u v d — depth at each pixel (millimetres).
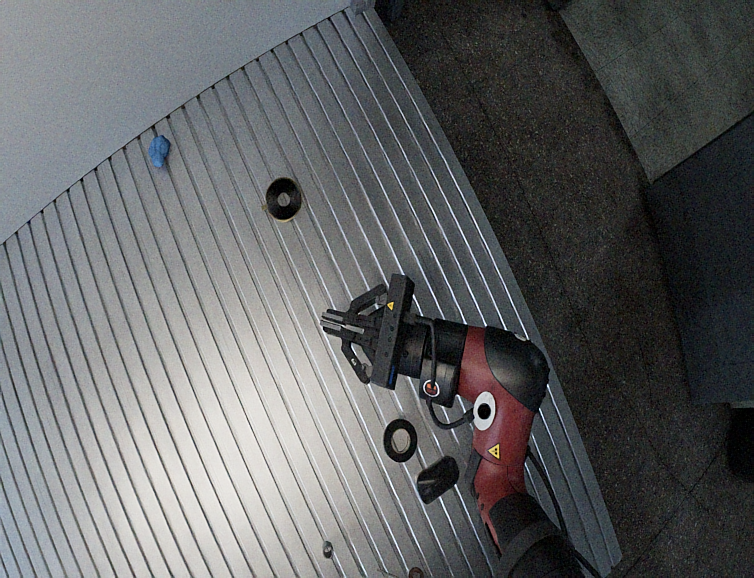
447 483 901
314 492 926
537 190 1776
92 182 1004
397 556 923
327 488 928
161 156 990
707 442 1646
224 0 837
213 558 902
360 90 1047
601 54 1887
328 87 1059
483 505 596
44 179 918
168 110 1017
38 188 927
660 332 1710
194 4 800
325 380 957
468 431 949
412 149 1030
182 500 917
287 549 920
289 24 1016
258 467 931
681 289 1648
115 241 987
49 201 989
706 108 1884
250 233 995
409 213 1009
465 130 1801
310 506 934
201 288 977
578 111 1836
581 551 915
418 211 1011
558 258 1739
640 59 1898
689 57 1924
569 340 1695
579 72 1866
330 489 928
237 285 992
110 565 893
